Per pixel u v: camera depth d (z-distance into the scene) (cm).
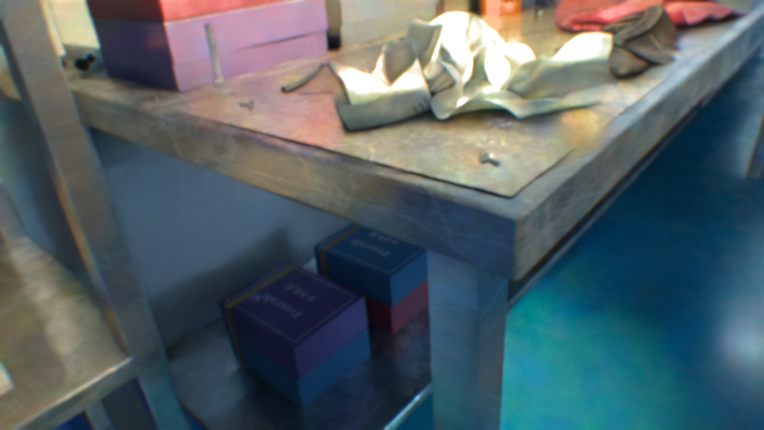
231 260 112.7
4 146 75.7
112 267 47.9
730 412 104.7
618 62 43.5
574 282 146.9
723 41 54.0
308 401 85.9
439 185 27.7
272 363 86.4
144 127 47.2
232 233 111.1
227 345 100.6
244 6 53.5
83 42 76.7
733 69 250.4
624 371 116.6
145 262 97.5
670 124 42.8
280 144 35.2
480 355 35.1
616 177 34.6
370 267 97.5
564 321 132.8
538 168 28.5
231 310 89.0
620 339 125.6
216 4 51.0
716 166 207.1
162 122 44.5
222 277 112.0
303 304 88.9
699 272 146.7
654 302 136.7
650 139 39.0
